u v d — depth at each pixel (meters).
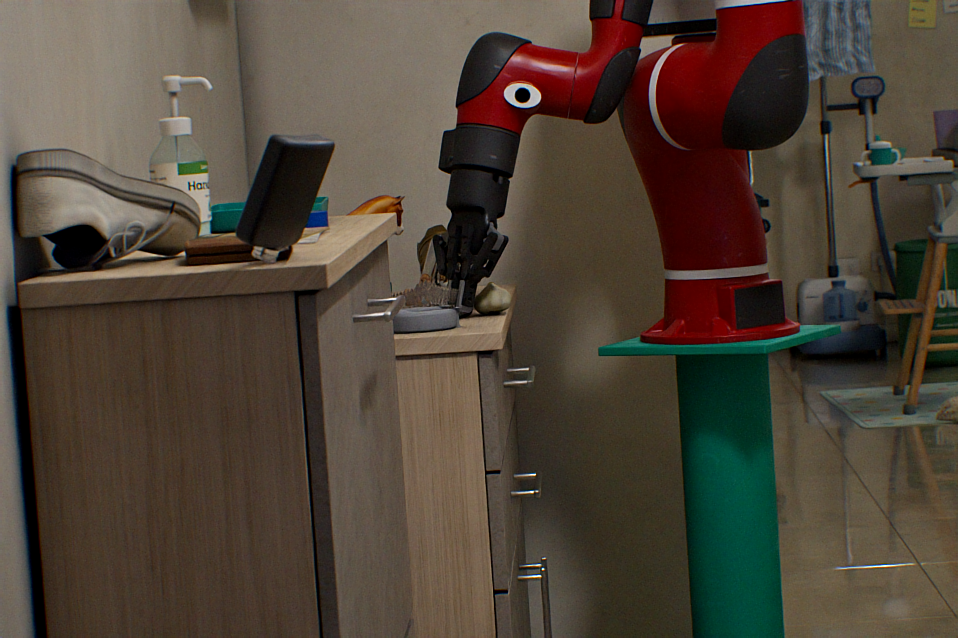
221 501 2.371
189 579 2.378
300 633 2.379
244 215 2.348
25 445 2.400
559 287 4.119
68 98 2.706
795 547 6.473
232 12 4.045
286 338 2.357
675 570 4.149
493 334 3.295
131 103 3.083
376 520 2.823
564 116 3.537
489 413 3.310
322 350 2.379
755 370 3.655
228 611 2.379
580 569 4.154
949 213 9.075
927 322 8.729
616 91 3.519
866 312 10.686
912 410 8.710
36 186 2.397
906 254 10.022
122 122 3.015
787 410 9.047
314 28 4.098
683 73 3.496
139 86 3.147
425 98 4.101
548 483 4.145
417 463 3.316
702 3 3.616
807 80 3.455
